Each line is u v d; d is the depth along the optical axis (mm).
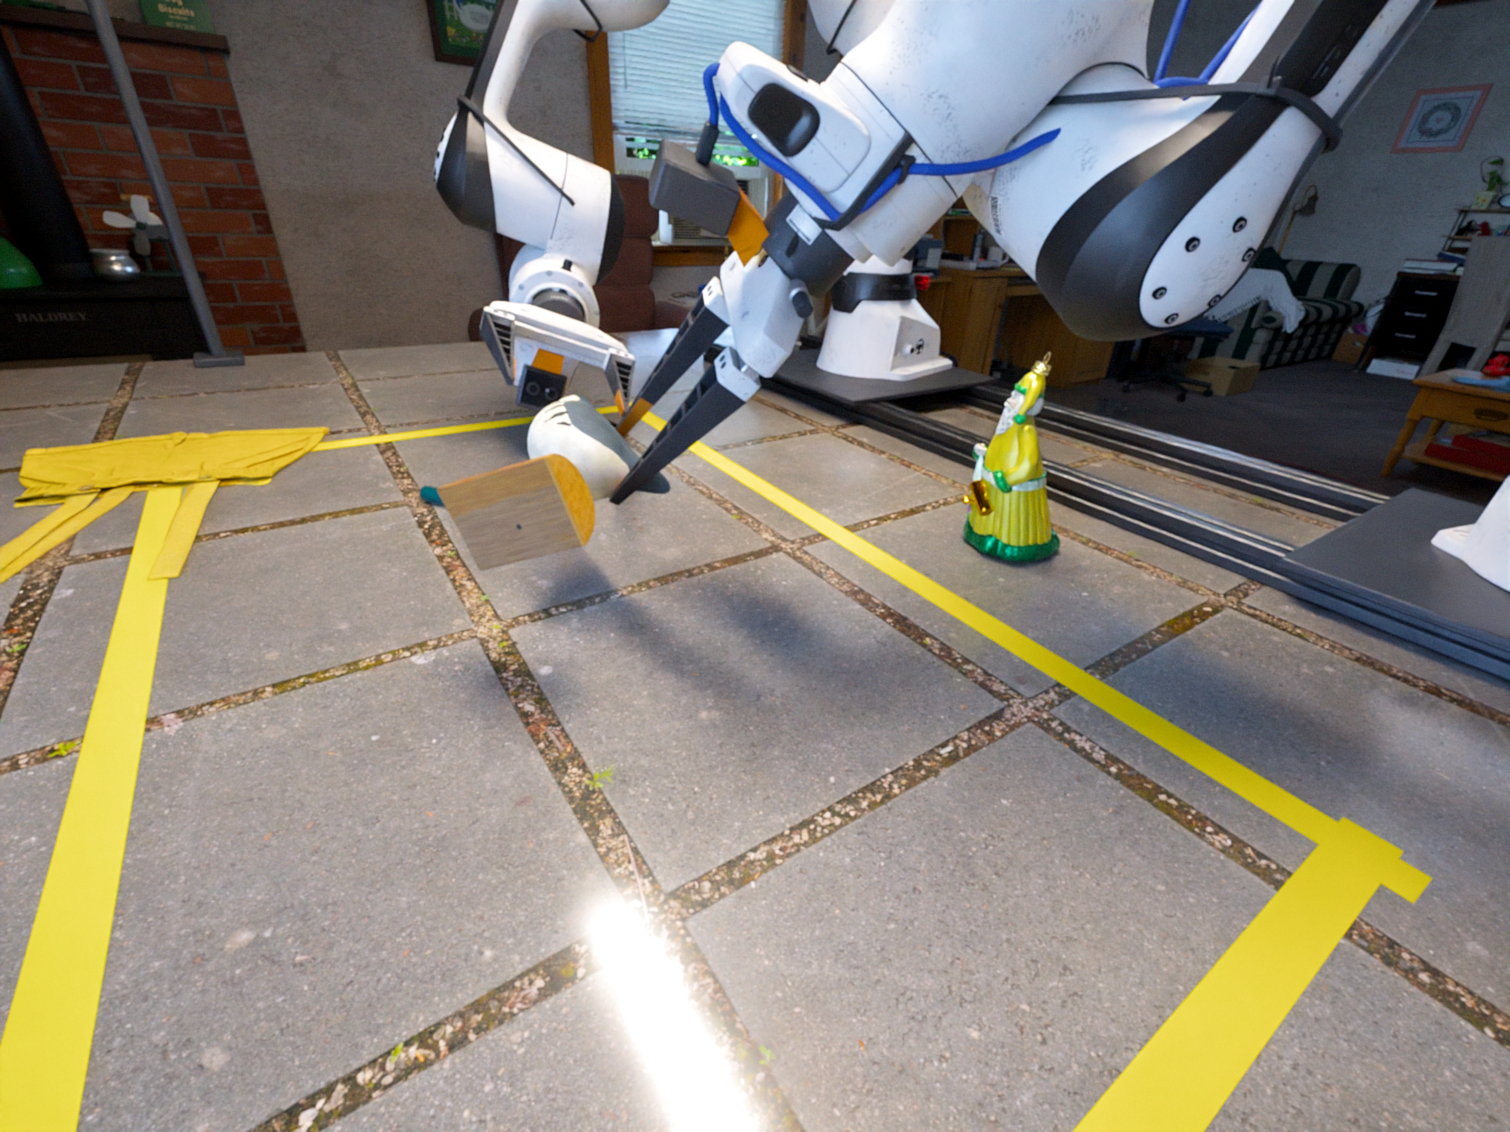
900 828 326
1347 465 3320
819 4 790
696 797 337
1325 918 295
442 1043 237
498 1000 250
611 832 317
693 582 523
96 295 1843
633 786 342
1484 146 5111
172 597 475
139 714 373
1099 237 305
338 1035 239
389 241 2671
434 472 698
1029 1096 231
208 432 773
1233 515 688
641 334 1416
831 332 1013
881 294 953
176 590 483
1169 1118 227
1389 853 327
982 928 283
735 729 381
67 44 2020
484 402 928
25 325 1815
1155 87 327
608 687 409
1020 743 382
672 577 529
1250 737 395
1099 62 336
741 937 275
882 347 981
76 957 259
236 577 502
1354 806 352
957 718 398
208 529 566
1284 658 467
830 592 519
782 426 891
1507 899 308
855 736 381
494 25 624
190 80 2176
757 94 303
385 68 2454
